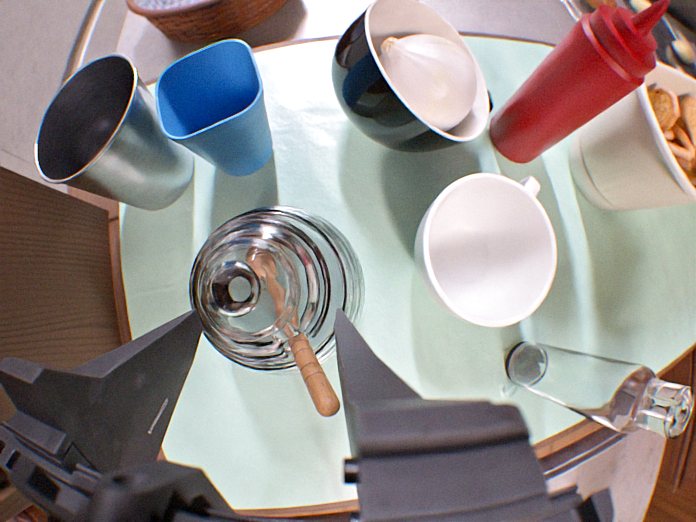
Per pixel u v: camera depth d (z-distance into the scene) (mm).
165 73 157
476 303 233
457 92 187
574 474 258
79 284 192
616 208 247
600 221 270
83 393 62
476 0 379
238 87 205
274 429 240
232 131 170
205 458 233
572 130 191
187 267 245
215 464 233
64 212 180
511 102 221
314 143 260
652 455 265
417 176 262
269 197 254
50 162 141
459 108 197
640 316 267
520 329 257
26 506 70
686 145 189
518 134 228
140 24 346
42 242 153
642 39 93
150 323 239
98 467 60
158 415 92
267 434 239
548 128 198
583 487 257
